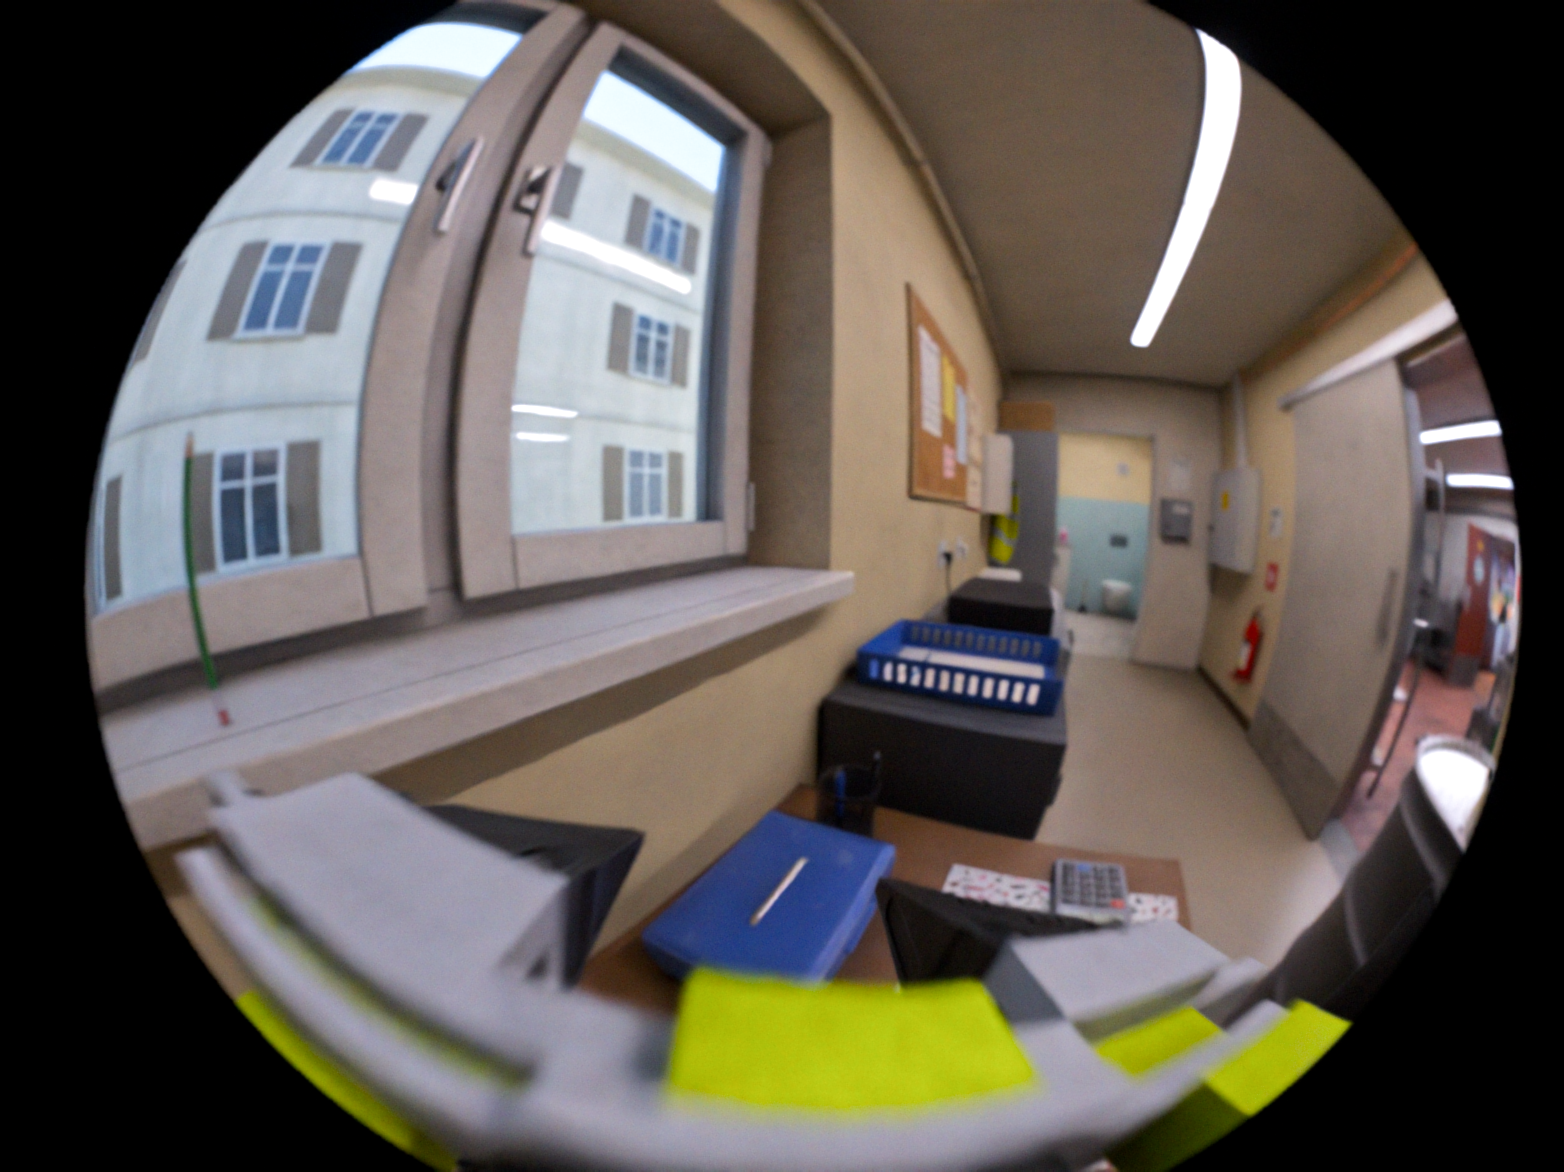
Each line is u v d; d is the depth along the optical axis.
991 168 0.913
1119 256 1.235
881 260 0.751
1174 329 1.722
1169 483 2.760
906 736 0.642
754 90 0.418
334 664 0.207
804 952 0.295
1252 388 1.778
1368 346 0.536
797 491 0.692
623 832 0.096
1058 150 0.722
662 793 0.417
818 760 0.749
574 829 0.081
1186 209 0.707
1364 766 0.743
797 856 0.425
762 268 0.642
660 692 0.407
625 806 0.372
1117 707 2.368
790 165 0.564
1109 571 4.864
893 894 0.095
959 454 1.454
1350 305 0.520
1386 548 0.671
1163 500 2.766
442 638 0.292
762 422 0.700
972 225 1.307
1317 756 0.967
